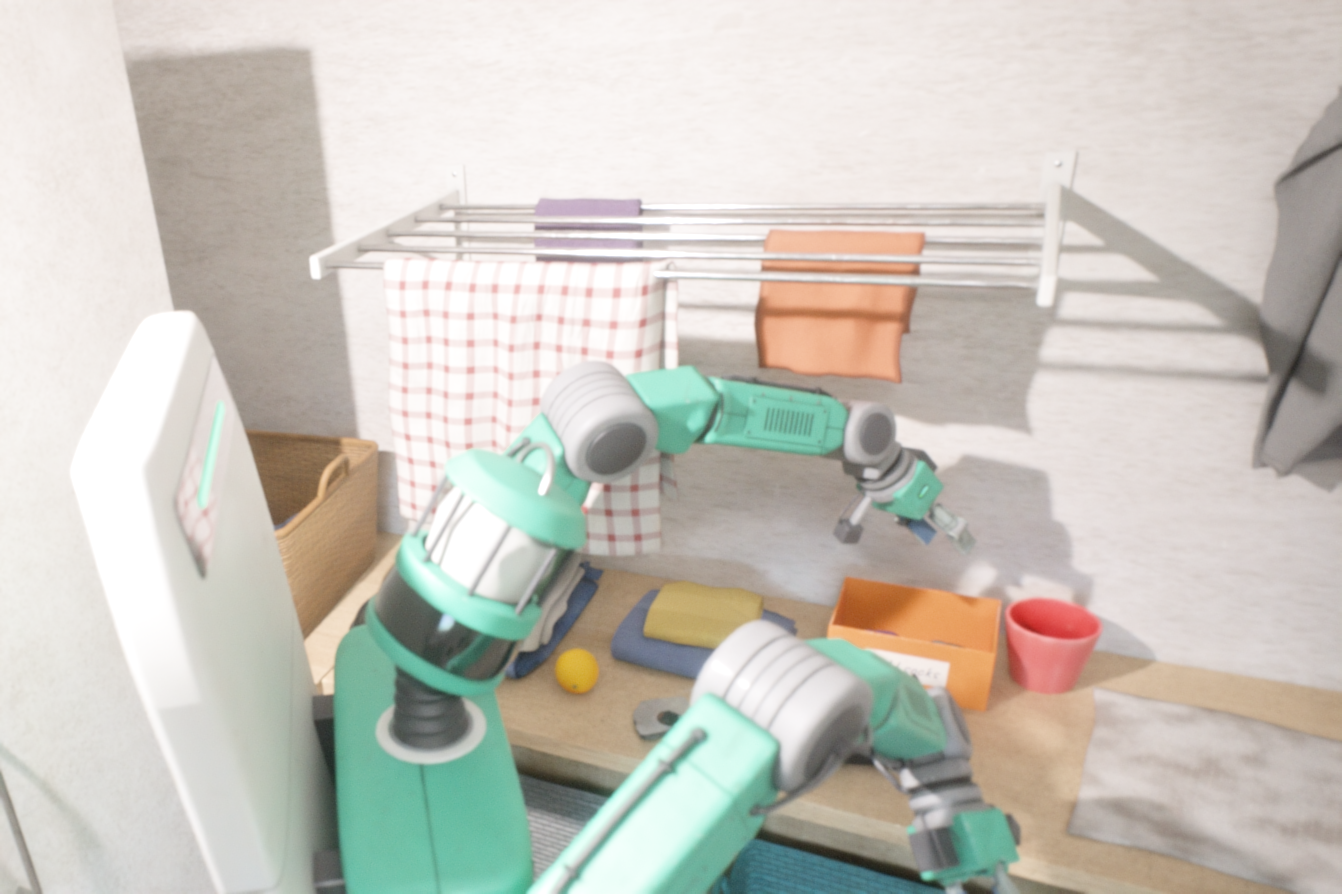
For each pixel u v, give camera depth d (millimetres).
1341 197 1111
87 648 1294
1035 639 1383
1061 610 1443
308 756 1009
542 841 2110
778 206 1375
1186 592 1406
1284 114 1151
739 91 1407
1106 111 1226
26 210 1123
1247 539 1344
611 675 1564
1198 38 1159
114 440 695
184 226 1966
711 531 1710
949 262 1085
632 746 1420
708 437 1134
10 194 1103
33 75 1107
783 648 783
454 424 1349
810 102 1371
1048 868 1175
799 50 1352
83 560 1267
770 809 768
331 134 1733
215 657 712
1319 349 1169
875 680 817
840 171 1389
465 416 1336
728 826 756
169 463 710
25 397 1157
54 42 1124
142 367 828
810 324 1256
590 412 1073
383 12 1599
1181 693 1394
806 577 1664
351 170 1744
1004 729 1371
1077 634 1430
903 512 1271
